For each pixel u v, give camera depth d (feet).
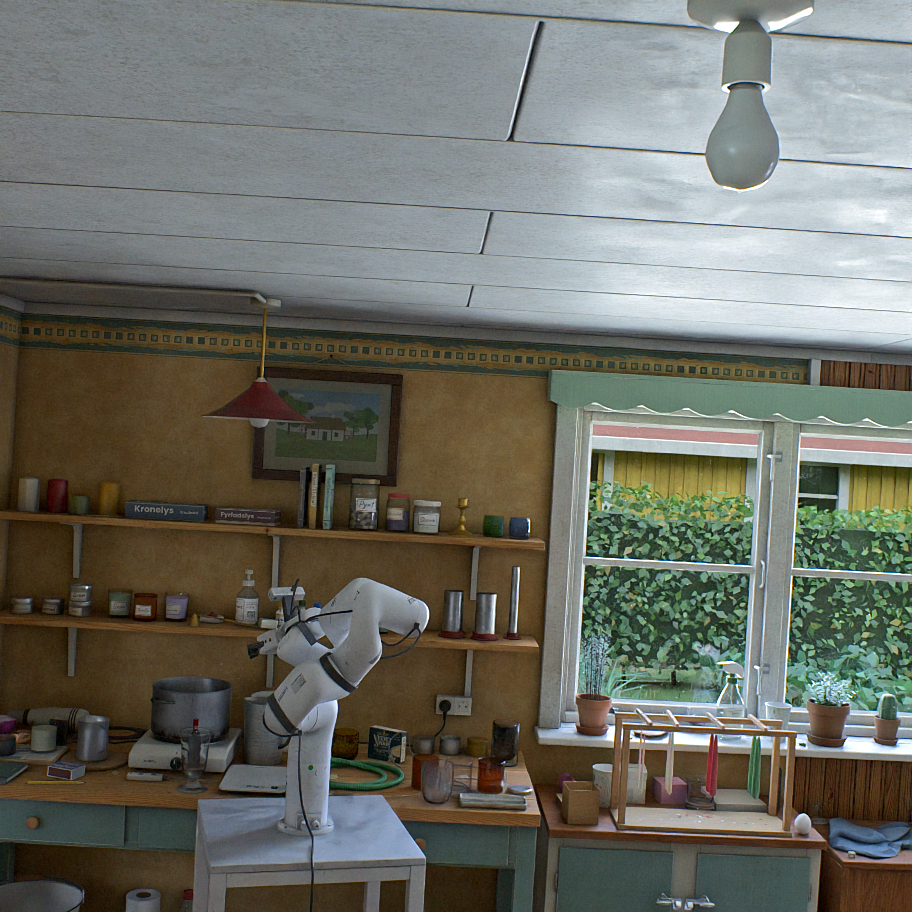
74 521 10.803
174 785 9.669
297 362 11.493
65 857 11.467
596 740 11.126
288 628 9.073
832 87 3.721
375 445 11.472
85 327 11.444
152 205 6.289
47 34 3.635
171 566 11.477
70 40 3.681
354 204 5.977
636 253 6.905
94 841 9.468
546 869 10.253
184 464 11.475
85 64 3.917
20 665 11.447
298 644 8.873
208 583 11.486
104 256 8.205
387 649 11.530
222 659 11.493
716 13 2.983
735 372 11.593
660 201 5.504
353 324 11.458
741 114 2.951
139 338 11.456
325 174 5.349
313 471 10.991
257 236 7.070
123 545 11.465
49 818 9.459
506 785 10.252
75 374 11.446
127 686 11.473
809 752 11.170
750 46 2.956
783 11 2.943
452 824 9.535
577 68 3.693
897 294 7.853
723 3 2.935
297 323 11.446
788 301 8.487
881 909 10.316
